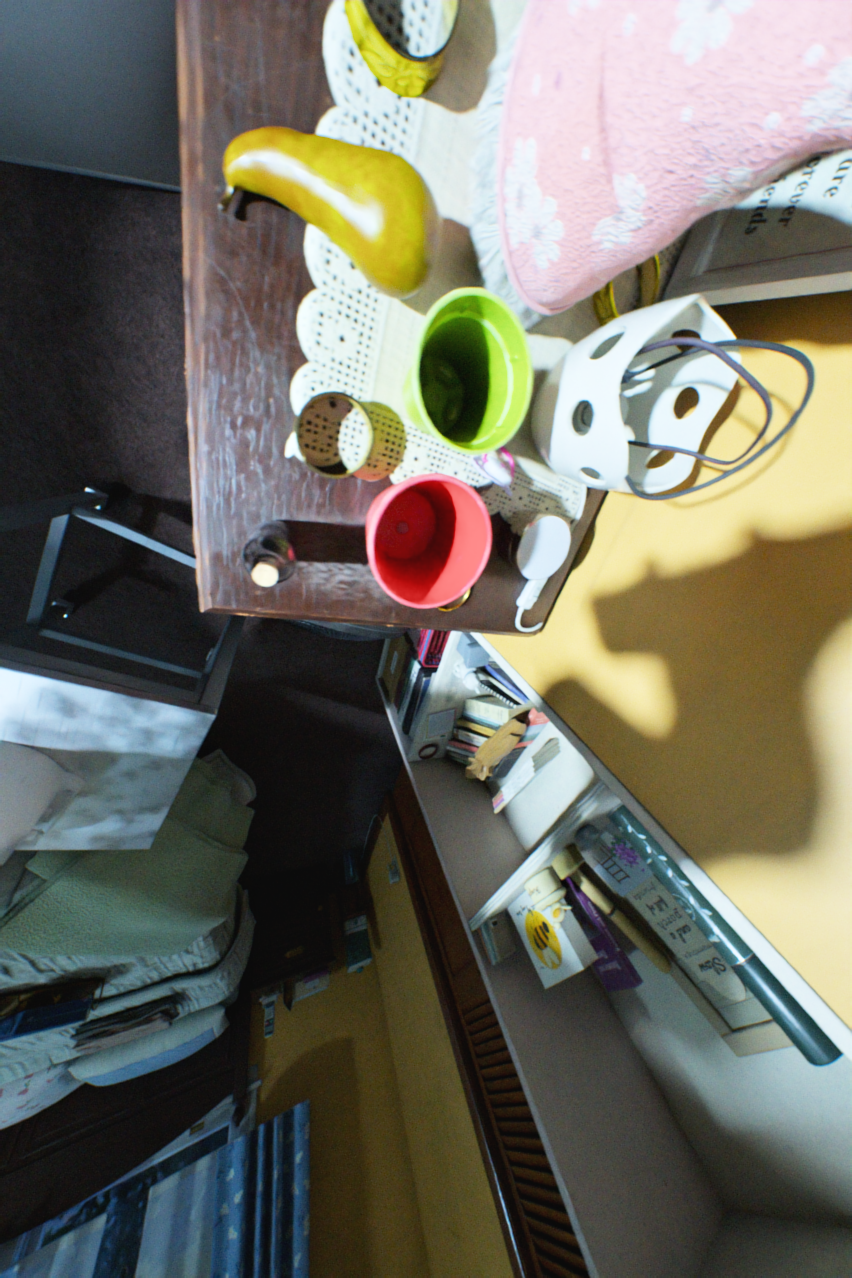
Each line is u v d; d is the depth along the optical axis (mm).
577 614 445
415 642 1042
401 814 1794
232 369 197
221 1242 1019
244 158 139
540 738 815
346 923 1972
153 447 702
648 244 142
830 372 216
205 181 148
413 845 1616
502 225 162
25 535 686
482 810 917
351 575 317
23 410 580
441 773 1002
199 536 249
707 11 82
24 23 269
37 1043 905
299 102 145
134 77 331
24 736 321
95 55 304
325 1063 1580
